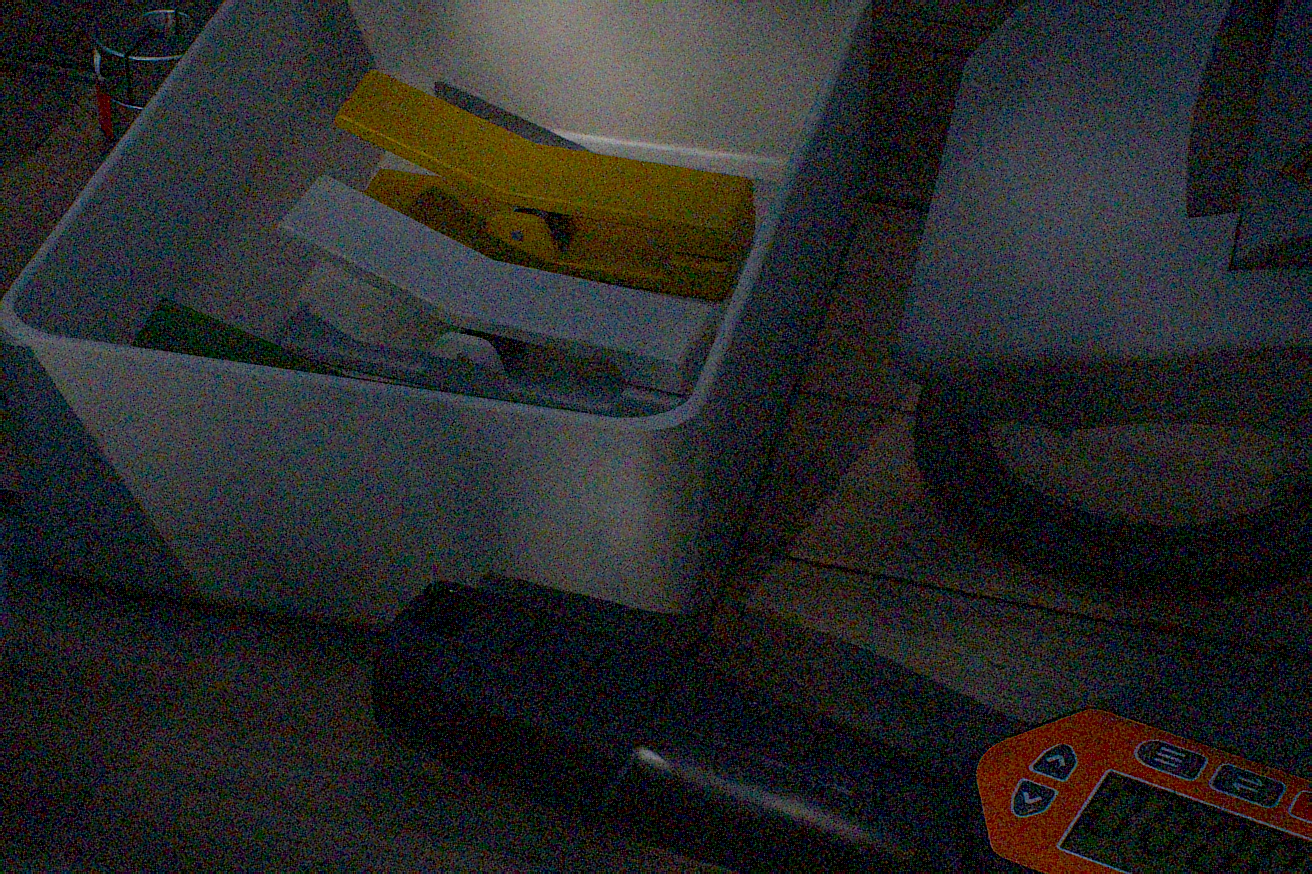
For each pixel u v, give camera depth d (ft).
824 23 2.182
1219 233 1.527
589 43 2.237
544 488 1.762
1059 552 1.899
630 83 2.247
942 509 1.968
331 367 2.065
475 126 2.179
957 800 1.575
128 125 2.228
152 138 2.001
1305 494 1.941
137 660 1.846
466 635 1.707
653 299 2.033
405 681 1.705
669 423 1.730
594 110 2.267
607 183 2.146
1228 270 1.513
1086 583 1.901
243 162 2.176
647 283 2.135
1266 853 1.525
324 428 1.776
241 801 1.749
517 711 1.675
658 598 1.794
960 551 1.934
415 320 2.089
